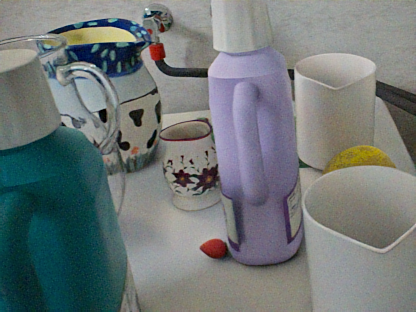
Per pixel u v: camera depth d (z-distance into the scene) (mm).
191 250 666
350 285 467
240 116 565
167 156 726
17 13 1035
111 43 760
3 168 407
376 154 688
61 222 435
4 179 405
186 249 669
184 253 663
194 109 1116
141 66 823
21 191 409
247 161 579
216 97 608
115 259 480
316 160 788
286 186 621
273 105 609
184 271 634
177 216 733
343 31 1062
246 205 620
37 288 399
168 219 729
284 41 1067
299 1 1039
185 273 630
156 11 1032
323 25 1057
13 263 382
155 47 997
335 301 483
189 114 1023
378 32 1065
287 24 1055
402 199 532
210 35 1059
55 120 425
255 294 589
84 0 1029
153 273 636
